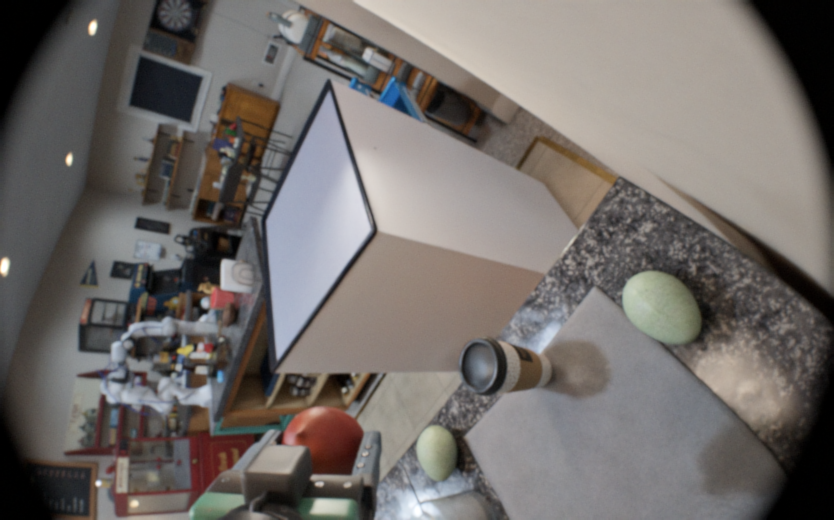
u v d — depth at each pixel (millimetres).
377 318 925
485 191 1124
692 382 330
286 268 1077
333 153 928
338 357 1036
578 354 430
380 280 801
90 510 2347
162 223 5560
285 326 1010
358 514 166
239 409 2065
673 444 333
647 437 354
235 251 5760
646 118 200
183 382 3187
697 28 80
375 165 833
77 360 3250
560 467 422
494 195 1146
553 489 423
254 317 1638
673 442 334
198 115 5448
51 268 3869
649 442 351
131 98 4943
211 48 4991
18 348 2965
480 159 1302
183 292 4077
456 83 1596
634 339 381
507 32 199
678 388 338
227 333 1932
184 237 5265
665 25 89
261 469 163
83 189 5228
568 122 452
